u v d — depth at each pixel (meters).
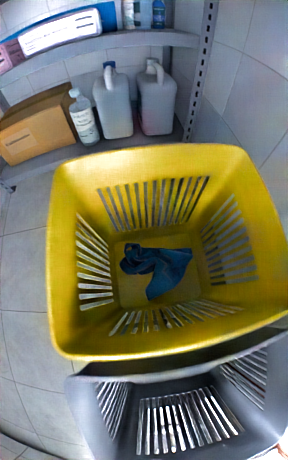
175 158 0.233
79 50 0.205
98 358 0.134
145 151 0.214
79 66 0.459
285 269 0.164
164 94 0.414
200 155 0.230
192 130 0.520
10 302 0.504
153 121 0.524
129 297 0.509
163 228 0.503
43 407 0.365
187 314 0.277
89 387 0.168
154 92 0.404
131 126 0.559
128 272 0.507
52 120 0.459
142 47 0.414
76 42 0.181
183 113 0.596
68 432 0.326
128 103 0.453
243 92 0.226
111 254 0.502
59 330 0.152
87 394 0.155
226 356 0.132
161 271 0.499
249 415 0.166
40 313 0.495
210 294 0.429
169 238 0.563
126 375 0.131
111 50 0.412
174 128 0.607
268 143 0.225
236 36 0.131
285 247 0.163
